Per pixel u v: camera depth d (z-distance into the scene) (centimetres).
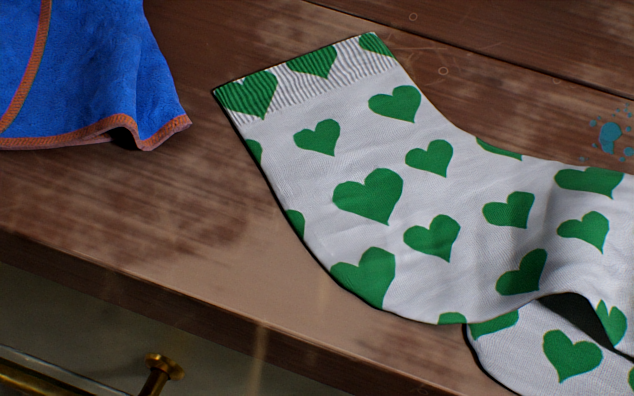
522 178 43.6
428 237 42.1
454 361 39.5
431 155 44.3
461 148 44.5
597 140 45.2
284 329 40.2
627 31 48.7
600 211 41.4
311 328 40.1
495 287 40.4
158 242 42.1
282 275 41.4
